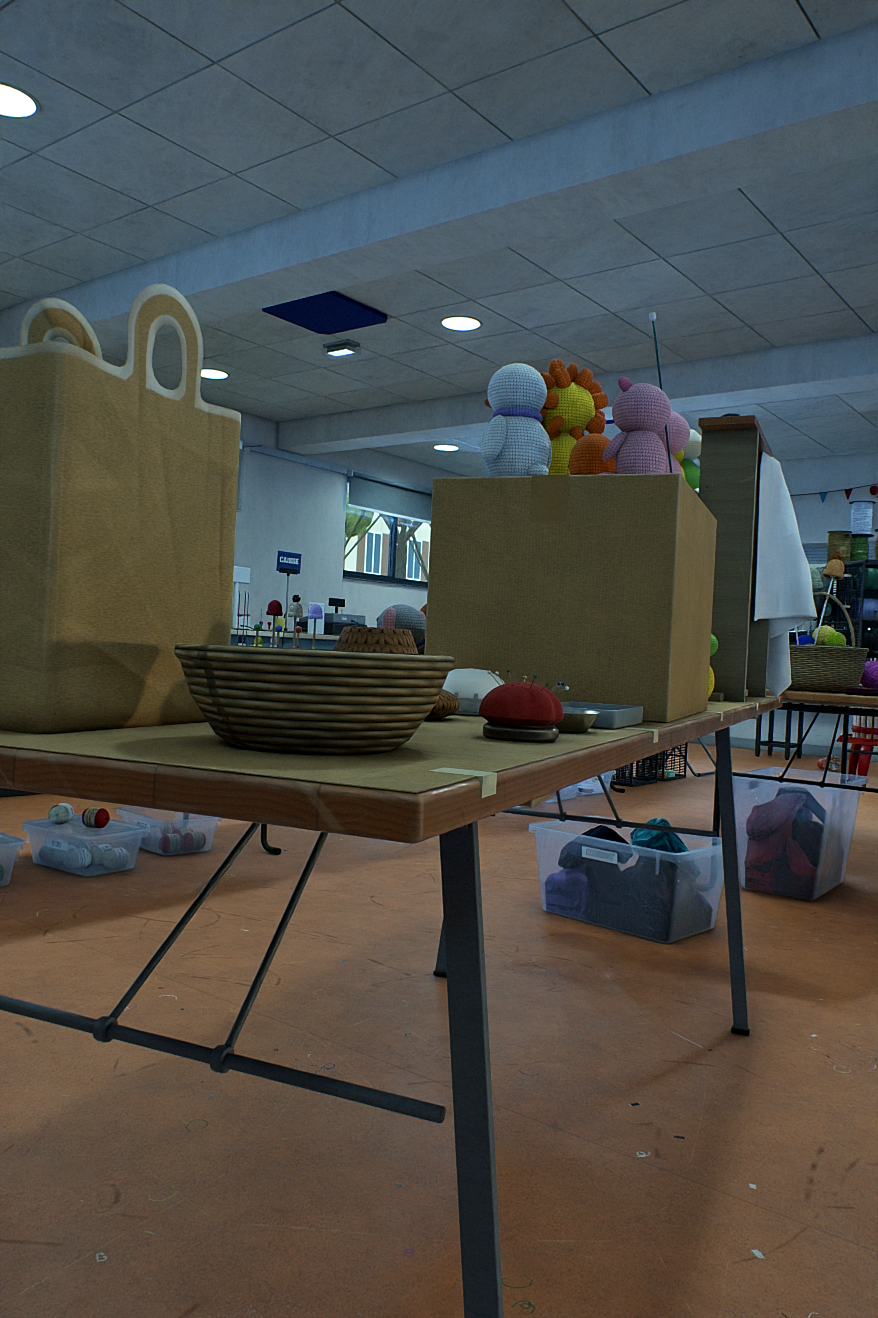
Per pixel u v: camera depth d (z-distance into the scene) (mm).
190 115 3915
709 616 1527
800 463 9745
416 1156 1638
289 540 9449
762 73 3368
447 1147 1673
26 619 710
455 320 6179
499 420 1343
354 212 4515
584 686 1227
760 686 2370
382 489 10410
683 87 3544
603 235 4838
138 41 3444
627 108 3678
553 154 3871
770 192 4316
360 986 2444
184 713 850
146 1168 1561
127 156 4276
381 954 2708
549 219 4120
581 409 1512
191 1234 1394
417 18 3244
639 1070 2025
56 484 708
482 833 4592
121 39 3438
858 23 3161
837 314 5758
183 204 4722
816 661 3202
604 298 5684
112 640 766
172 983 2401
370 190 4458
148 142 4146
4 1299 1239
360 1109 1795
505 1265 1358
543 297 5716
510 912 3214
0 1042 2009
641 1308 1282
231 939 2777
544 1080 1956
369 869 3735
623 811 5465
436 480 1303
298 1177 1556
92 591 744
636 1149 1698
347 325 6300
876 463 9313
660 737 1085
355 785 531
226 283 5050
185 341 823
